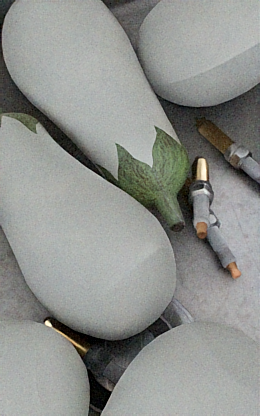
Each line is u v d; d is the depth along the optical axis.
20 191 0.338
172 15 0.376
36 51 0.371
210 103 0.400
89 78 0.365
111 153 0.365
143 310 0.311
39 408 0.270
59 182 0.332
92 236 0.305
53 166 0.343
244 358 0.265
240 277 0.376
